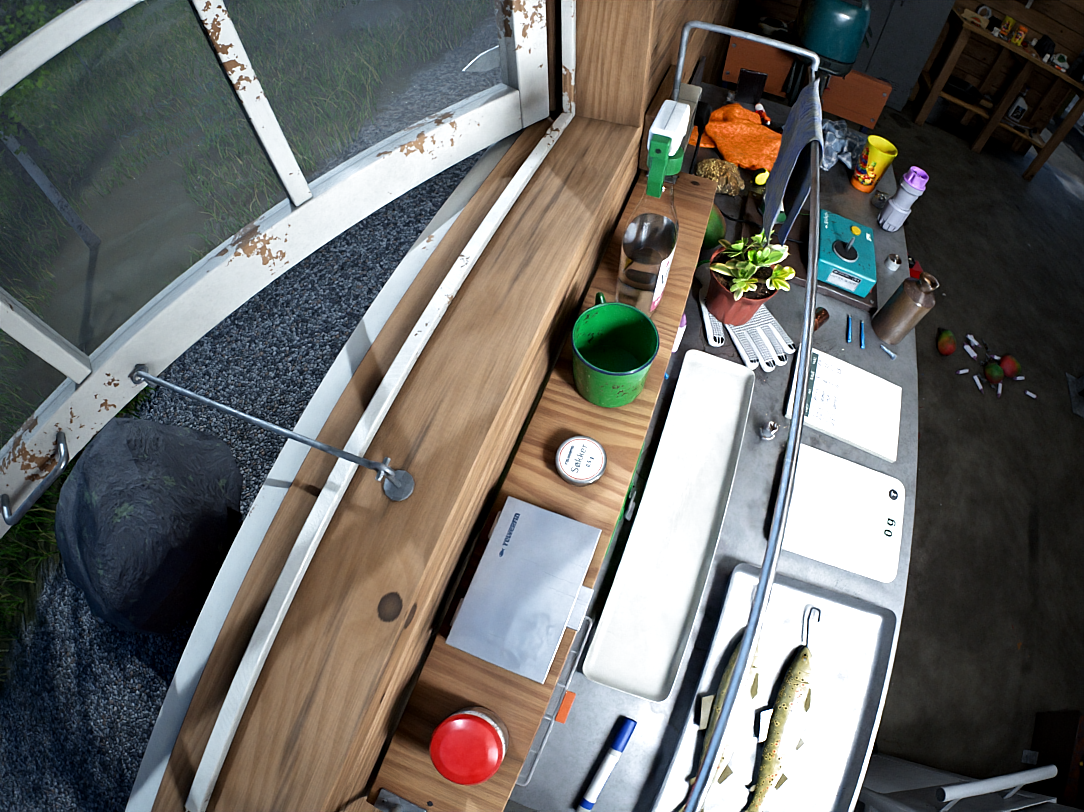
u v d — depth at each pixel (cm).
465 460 38.1
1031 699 112.8
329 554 35.3
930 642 128.2
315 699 30.6
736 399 72.2
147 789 27.3
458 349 42.5
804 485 64.3
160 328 39.9
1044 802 49.5
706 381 73.7
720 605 60.0
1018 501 145.1
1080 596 125.0
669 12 52.8
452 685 41.1
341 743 29.3
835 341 76.5
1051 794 86.7
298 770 28.3
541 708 40.0
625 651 58.1
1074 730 90.5
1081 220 224.0
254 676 30.6
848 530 61.1
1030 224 217.0
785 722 50.4
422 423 39.6
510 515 44.6
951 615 131.0
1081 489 143.6
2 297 25.8
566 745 53.7
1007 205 224.0
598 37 46.7
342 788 31.6
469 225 49.2
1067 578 129.1
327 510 35.7
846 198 93.0
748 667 19.9
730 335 77.0
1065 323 182.2
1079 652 115.9
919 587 136.6
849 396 70.6
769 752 49.5
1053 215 223.4
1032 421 159.2
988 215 217.9
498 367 41.5
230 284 43.2
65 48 18.4
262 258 44.1
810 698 51.4
